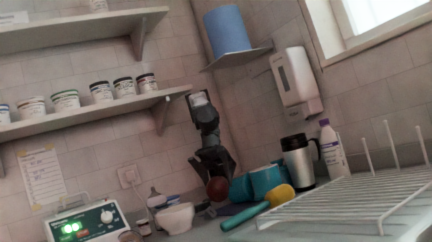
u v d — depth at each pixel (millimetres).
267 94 1514
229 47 1369
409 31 952
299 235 755
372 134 1128
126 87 1464
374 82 1080
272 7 1371
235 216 979
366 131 1145
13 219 1290
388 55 1019
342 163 1144
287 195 1039
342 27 1281
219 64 1427
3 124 1204
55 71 1473
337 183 994
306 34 1264
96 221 1090
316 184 1227
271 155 1581
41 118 1208
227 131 1805
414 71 961
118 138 1548
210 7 1709
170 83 1712
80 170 1448
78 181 1436
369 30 1192
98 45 1582
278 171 1138
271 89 1486
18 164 1339
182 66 1758
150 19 1558
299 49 1258
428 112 951
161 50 1722
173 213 1088
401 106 1020
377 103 1088
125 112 1565
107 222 1091
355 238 628
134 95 1479
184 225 1108
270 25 1404
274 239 761
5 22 1252
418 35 925
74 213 1093
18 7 1442
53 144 1415
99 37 1571
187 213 1105
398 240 534
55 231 1033
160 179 1600
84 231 1052
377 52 1047
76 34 1453
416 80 962
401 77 1000
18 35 1267
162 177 1606
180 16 1807
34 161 1369
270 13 1388
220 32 1377
